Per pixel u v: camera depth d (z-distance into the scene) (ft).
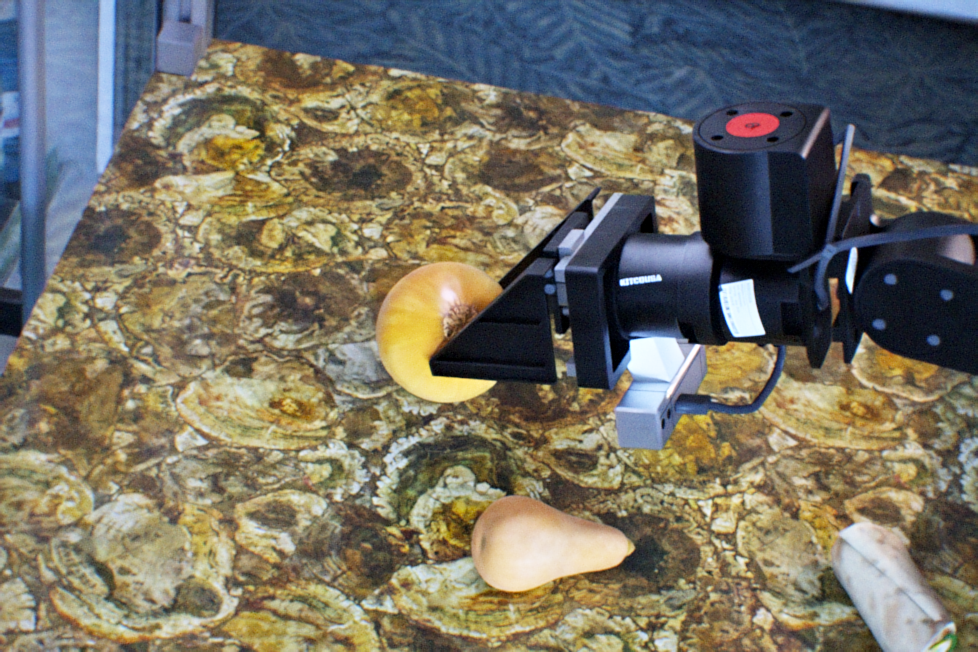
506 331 3.440
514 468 4.881
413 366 3.560
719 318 3.370
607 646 4.436
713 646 4.483
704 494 4.902
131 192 5.607
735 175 3.158
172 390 4.937
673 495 4.883
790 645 4.520
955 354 3.228
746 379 5.305
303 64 6.317
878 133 12.342
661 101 12.284
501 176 5.947
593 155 6.118
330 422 4.923
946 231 3.040
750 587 4.656
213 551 4.503
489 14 12.886
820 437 5.149
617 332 3.425
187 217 5.547
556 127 6.222
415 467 4.832
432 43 12.469
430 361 3.514
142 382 4.946
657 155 6.171
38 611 4.282
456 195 5.829
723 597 4.616
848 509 4.933
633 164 6.108
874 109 12.583
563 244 3.360
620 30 12.961
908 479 5.061
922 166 6.345
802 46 13.138
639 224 3.485
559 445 4.975
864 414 5.254
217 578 4.437
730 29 13.190
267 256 5.451
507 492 4.806
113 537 4.495
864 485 5.017
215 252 5.432
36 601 4.305
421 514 4.700
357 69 6.339
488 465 4.876
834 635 4.566
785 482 4.983
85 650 4.212
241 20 12.364
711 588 4.635
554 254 3.343
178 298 5.243
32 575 4.365
